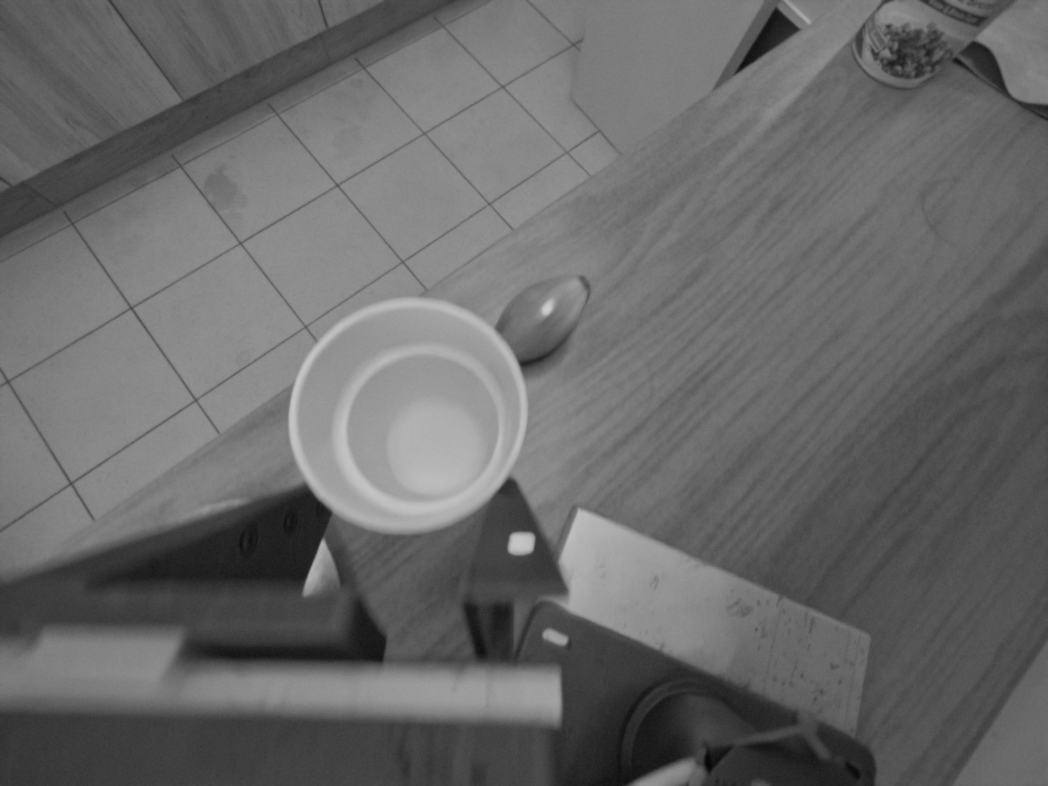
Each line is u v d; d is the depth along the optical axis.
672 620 0.230
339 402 0.177
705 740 0.154
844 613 0.252
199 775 0.055
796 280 0.308
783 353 0.292
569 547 0.236
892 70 0.354
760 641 0.231
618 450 0.267
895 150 0.346
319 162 1.183
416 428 0.256
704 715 0.185
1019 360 0.305
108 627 0.065
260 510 0.125
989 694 0.246
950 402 0.292
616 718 0.208
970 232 0.331
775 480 0.269
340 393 0.177
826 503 0.268
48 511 0.914
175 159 1.153
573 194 0.313
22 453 0.939
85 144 0.962
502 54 1.330
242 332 1.044
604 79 1.157
